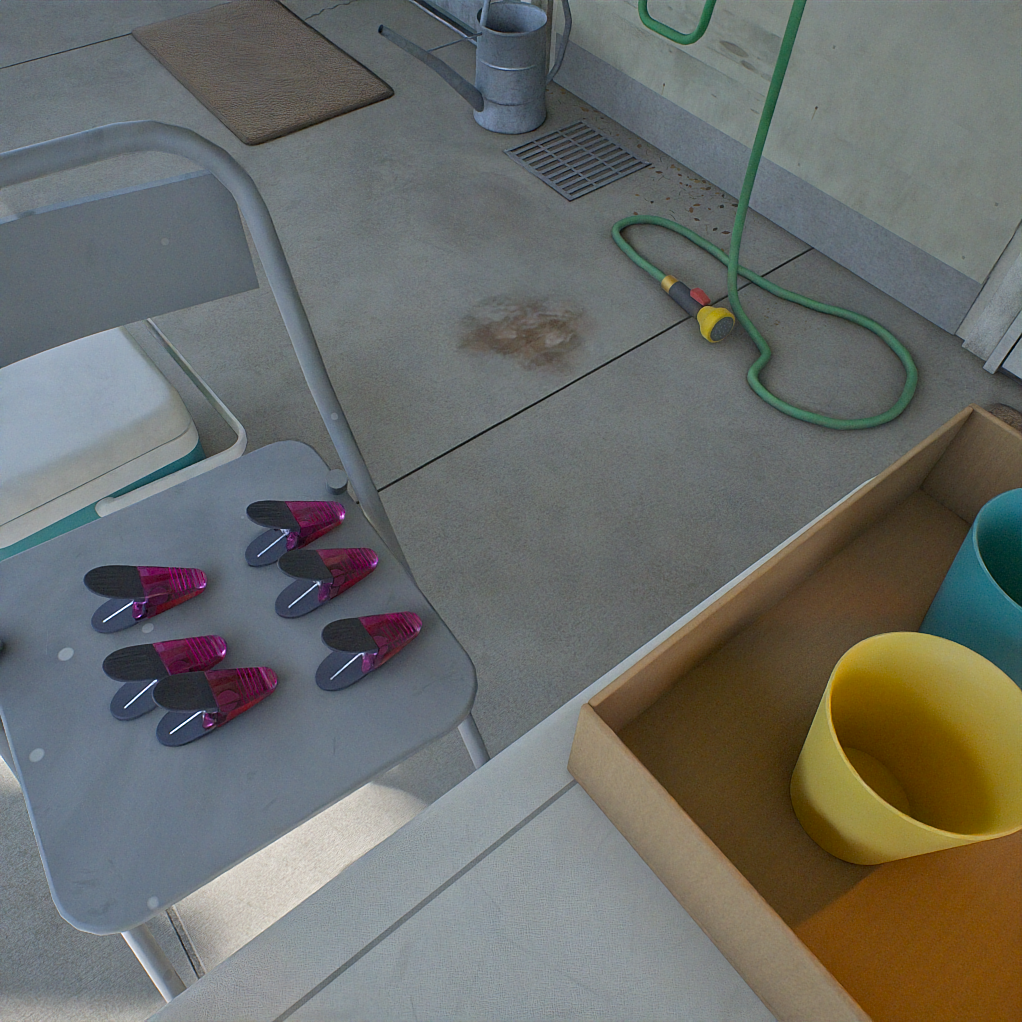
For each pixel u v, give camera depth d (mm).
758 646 432
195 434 1119
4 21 2397
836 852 364
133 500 1088
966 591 370
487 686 1217
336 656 737
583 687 1219
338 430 815
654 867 365
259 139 2057
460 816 384
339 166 2011
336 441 820
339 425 813
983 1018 337
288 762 686
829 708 314
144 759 686
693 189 1980
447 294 1739
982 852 374
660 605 1304
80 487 1036
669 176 2011
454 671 736
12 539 1019
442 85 2247
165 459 1094
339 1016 337
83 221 670
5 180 612
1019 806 305
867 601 449
